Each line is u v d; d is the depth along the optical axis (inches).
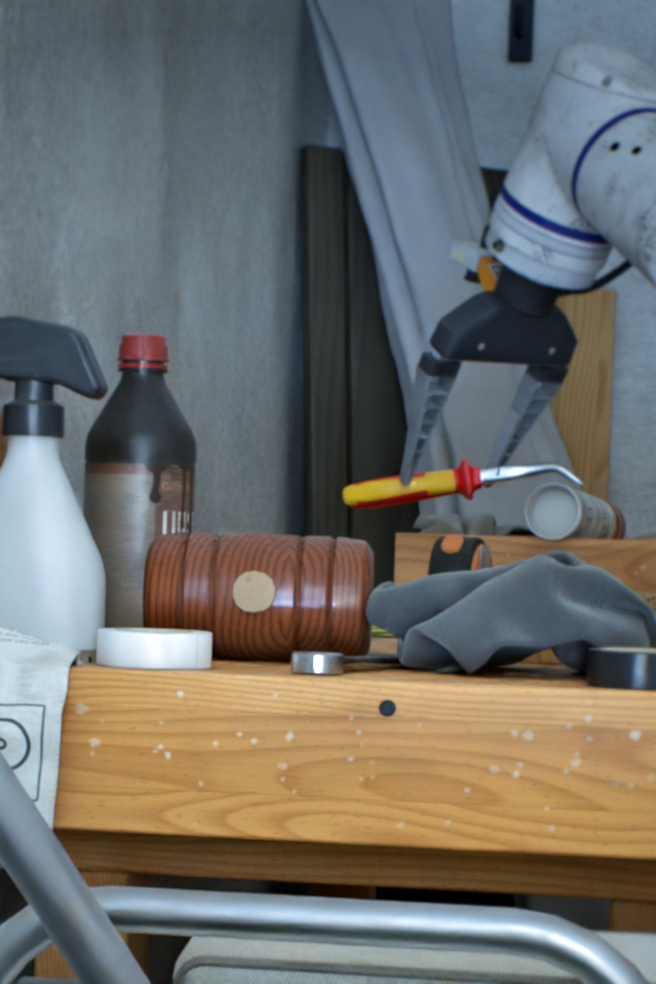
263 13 113.20
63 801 59.18
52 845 40.16
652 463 128.91
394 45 122.45
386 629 62.50
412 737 57.69
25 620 61.83
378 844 58.01
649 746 56.80
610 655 57.29
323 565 62.86
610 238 84.83
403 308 120.55
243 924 52.45
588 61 86.15
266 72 114.53
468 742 57.48
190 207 101.05
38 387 62.11
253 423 115.41
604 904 116.05
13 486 62.04
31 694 58.92
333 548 63.30
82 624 61.93
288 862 63.01
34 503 61.92
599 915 116.11
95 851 63.83
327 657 58.84
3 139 76.01
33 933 53.25
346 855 62.75
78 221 84.70
